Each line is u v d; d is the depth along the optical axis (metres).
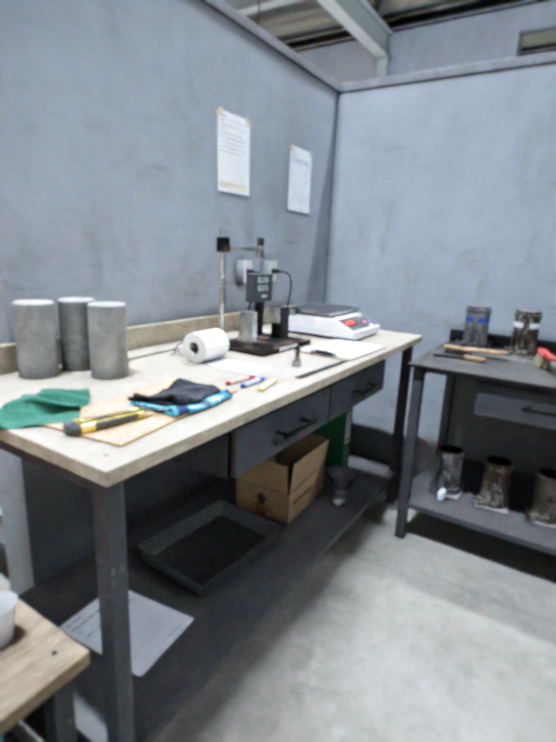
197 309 1.929
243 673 1.407
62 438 0.891
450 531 2.183
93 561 1.593
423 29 7.000
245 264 2.073
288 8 6.652
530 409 1.694
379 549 2.026
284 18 7.329
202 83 1.746
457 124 2.308
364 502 2.049
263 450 1.236
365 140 2.560
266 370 1.451
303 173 2.423
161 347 1.712
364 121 2.544
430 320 2.554
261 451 1.229
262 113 2.068
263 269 2.260
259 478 1.869
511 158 2.214
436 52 6.965
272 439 1.266
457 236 2.403
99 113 1.421
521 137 2.177
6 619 0.872
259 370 1.446
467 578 1.868
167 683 1.163
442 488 2.136
